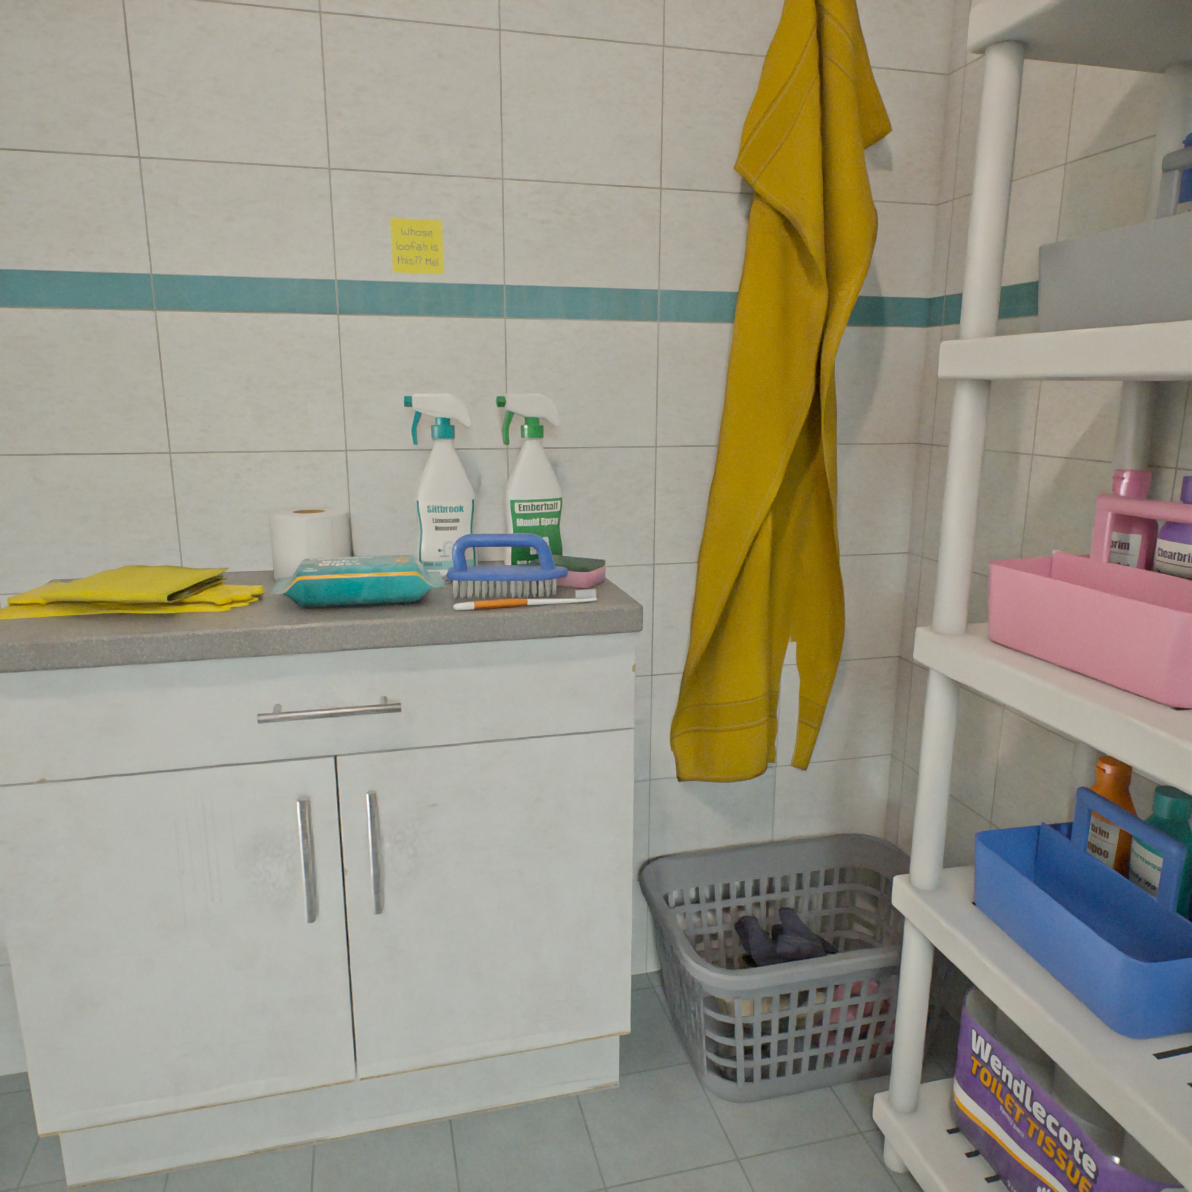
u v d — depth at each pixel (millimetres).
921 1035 1237
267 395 1335
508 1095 1398
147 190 1239
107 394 1282
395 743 1159
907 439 1611
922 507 1613
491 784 1205
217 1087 1205
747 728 1537
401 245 1333
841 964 1327
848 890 1708
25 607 1122
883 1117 1280
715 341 1484
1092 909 1069
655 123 1384
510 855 1235
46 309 1241
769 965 1318
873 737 1736
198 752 1100
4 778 1052
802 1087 1425
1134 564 1026
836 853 1694
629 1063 1495
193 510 1345
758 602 1497
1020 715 1396
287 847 1155
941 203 1515
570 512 1488
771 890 1757
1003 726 1435
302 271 1309
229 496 1353
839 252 1334
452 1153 1318
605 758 1238
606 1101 1415
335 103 1271
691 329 1470
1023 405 1353
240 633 1052
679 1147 1330
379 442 1389
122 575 1176
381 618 1095
